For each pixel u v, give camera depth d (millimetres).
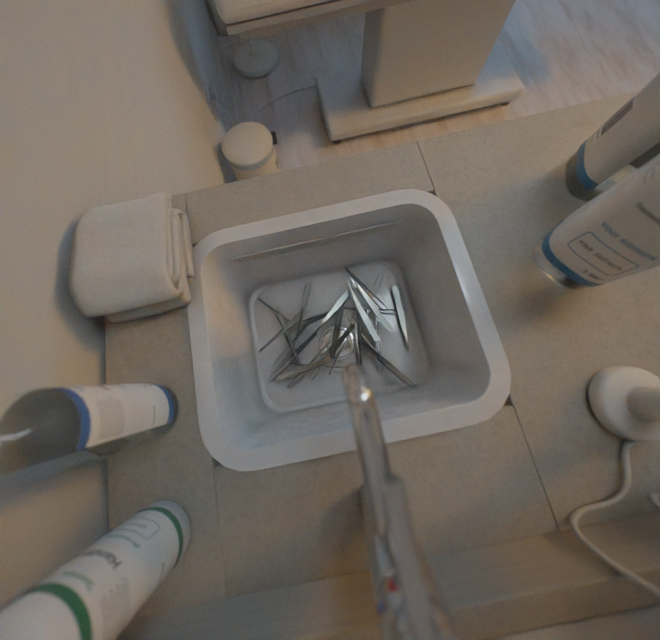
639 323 301
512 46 1539
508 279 322
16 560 216
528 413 288
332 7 844
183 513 281
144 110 586
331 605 232
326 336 443
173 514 270
